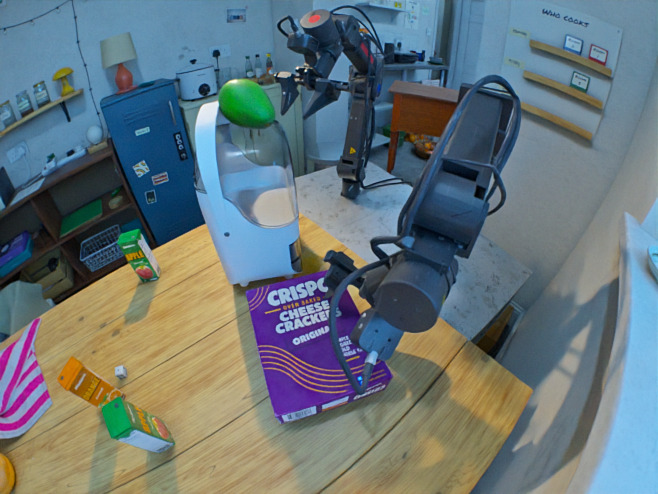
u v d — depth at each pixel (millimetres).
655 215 256
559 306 611
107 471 247
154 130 1185
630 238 266
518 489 197
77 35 812
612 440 99
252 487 271
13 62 614
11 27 491
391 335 286
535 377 448
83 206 1313
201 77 1245
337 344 227
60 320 437
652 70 319
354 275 250
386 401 363
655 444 77
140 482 249
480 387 364
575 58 504
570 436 190
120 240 455
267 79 1473
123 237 461
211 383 381
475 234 235
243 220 387
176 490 252
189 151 1384
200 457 295
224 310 485
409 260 249
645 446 81
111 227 1477
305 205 875
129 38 916
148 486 247
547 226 892
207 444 310
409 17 2209
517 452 279
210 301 499
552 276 947
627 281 215
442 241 258
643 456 76
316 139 1819
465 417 332
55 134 1021
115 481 239
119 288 515
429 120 1652
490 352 1126
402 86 1743
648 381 119
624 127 494
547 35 548
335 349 228
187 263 573
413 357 414
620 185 499
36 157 988
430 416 340
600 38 409
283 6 1369
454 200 224
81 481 219
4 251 881
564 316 516
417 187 232
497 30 679
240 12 1350
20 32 551
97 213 1212
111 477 242
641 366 133
